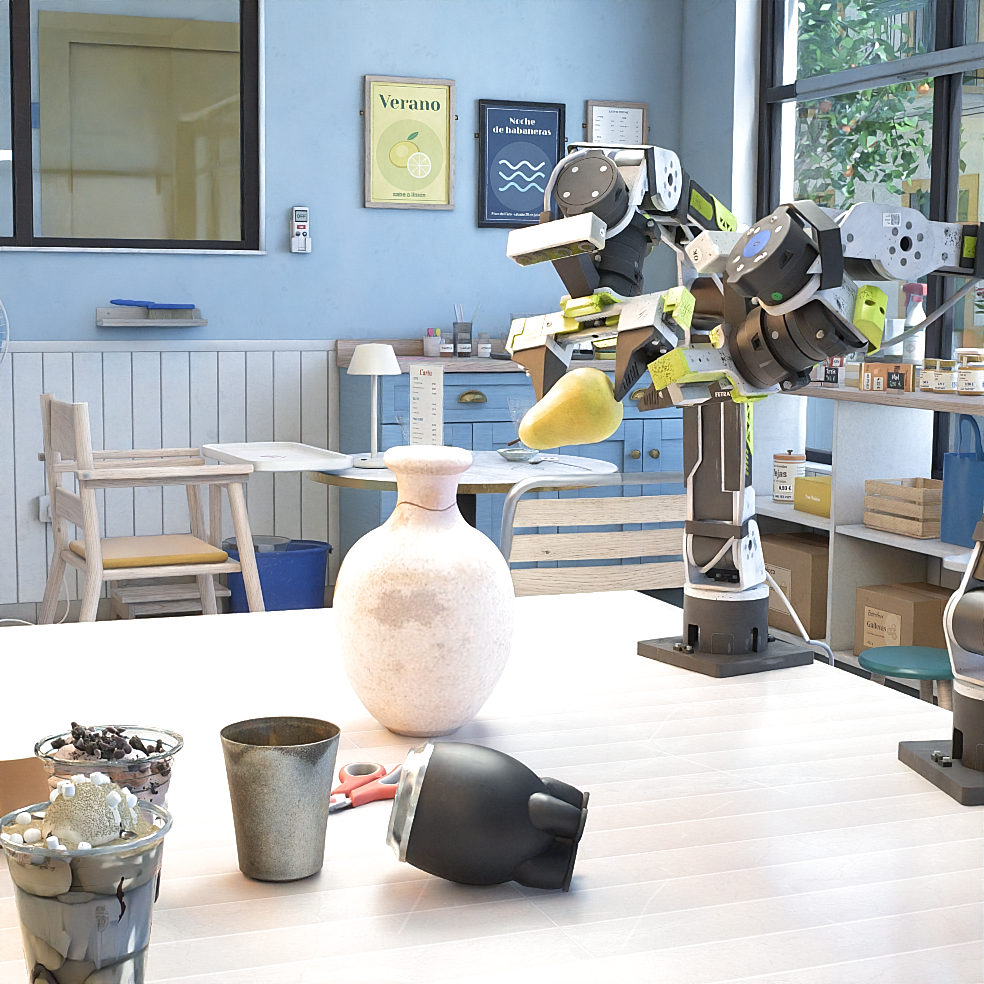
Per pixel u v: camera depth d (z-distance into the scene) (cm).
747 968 101.1
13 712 161.0
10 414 552.2
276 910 110.0
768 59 590.7
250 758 112.8
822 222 124.1
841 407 479.2
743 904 111.8
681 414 589.3
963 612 139.1
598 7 613.0
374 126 586.0
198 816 129.6
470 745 115.1
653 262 632.8
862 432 482.8
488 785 111.7
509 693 170.8
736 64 591.7
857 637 480.2
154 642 193.9
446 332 605.5
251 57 577.6
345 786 134.2
